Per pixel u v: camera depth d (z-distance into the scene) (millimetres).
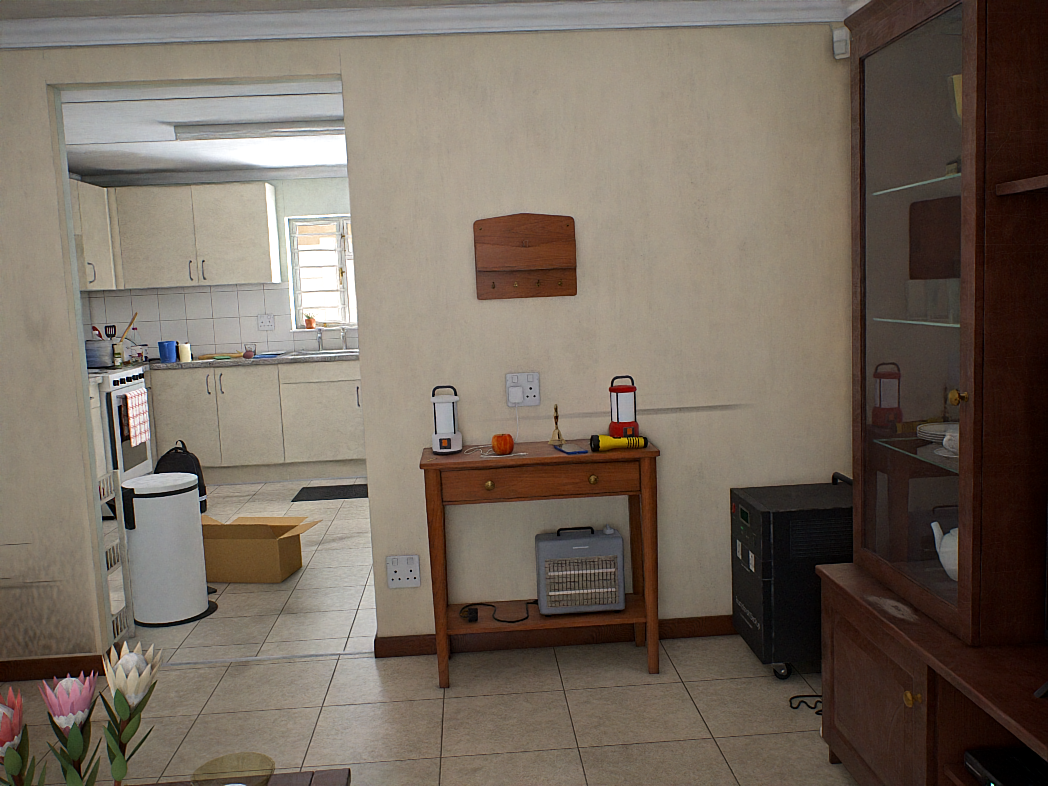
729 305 3455
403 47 3286
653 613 3234
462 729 2916
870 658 2261
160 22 3184
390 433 3436
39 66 3223
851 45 2395
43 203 3275
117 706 1268
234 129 5224
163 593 3938
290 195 7210
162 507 3903
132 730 1277
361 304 3377
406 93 3304
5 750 1206
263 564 4489
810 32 3361
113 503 3854
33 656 3452
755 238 3433
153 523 3901
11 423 3353
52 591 3429
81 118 4874
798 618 3100
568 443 3377
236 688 3297
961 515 1972
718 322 3460
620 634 3558
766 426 3514
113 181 7105
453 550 3498
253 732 2958
